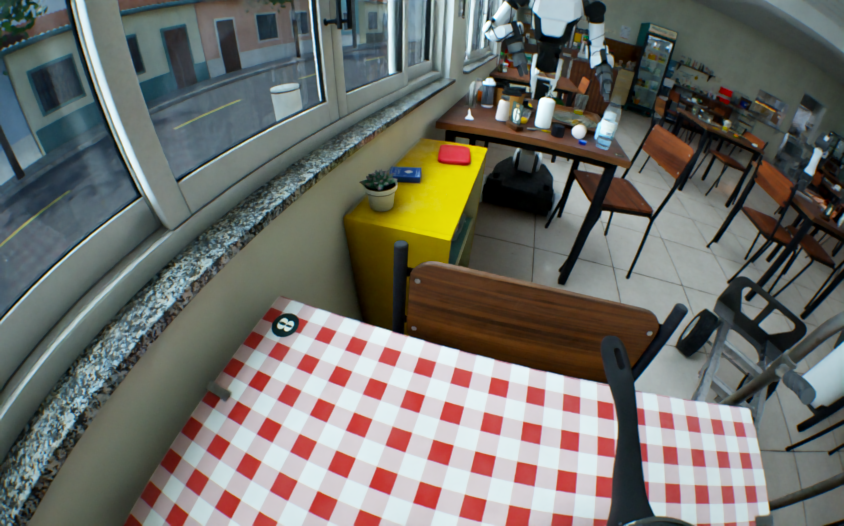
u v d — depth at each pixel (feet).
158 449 0.993
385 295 2.843
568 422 1.069
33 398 0.522
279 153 1.688
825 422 2.521
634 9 14.398
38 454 0.434
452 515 0.831
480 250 5.644
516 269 5.296
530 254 5.614
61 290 0.708
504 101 3.746
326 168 1.802
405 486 0.900
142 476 0.888
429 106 3.839
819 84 10.351
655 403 1.097
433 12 3.631
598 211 3.941
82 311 0.759
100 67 0.597
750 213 4.775
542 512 0.825
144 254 1.005
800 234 3.438
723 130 6.970
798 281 5.329
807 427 2.445
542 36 4.529
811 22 4.681
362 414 1.089
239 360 1.213
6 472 0.334
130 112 0.772
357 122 2.451
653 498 0.806
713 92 15.547
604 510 0.805
